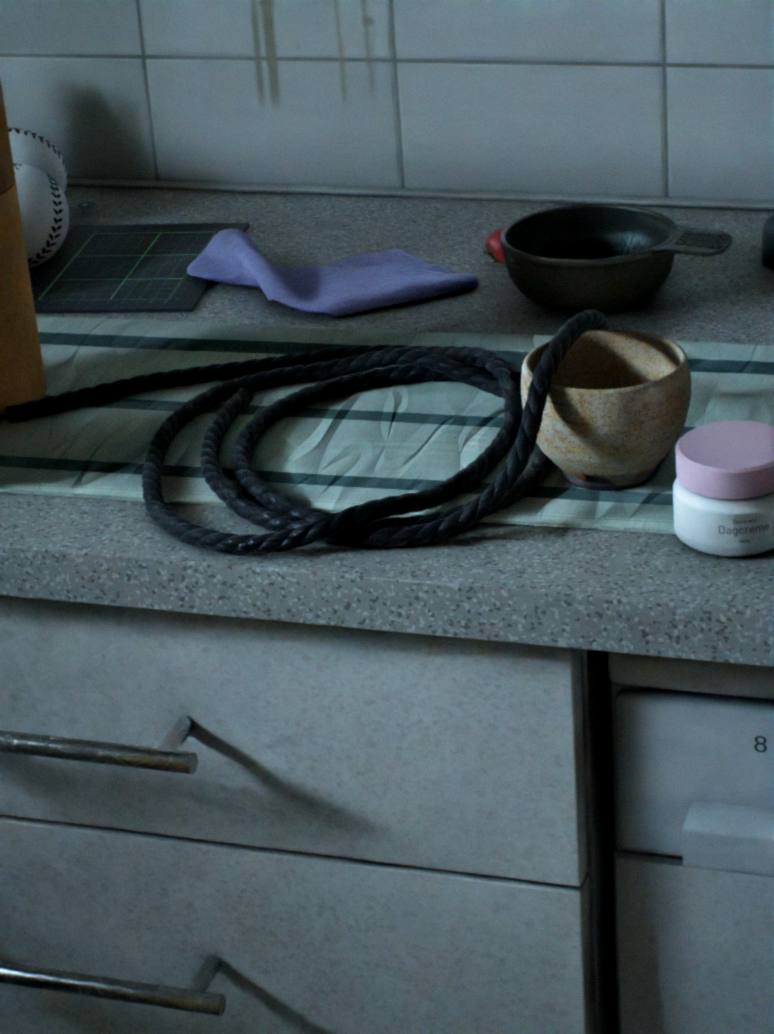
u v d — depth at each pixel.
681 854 1.252
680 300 1.529
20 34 1.824
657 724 1.222
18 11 1.816
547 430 1.243
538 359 1.280
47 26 1.814
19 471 1.340
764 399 1.362
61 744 1.276
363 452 1.332
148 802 1.328
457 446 1.331
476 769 1.249
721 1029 1.296
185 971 1.372
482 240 1.665
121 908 1.367
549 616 1.173
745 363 1.406
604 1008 1.332
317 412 1.390
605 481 1.260
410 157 1.766
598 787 1.274
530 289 1.513
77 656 1.300
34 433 1.389
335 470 1.313
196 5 1.768
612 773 1.305
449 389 1.408
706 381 1.390
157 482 1.291
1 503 1.309
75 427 1.394
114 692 1.302
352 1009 1.345
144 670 1.290
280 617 1.223
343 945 1.328
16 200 1.384
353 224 1.717
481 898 1.284
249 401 1.401
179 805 1.322
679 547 1.203
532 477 1.263
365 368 1.425
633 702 1.222
